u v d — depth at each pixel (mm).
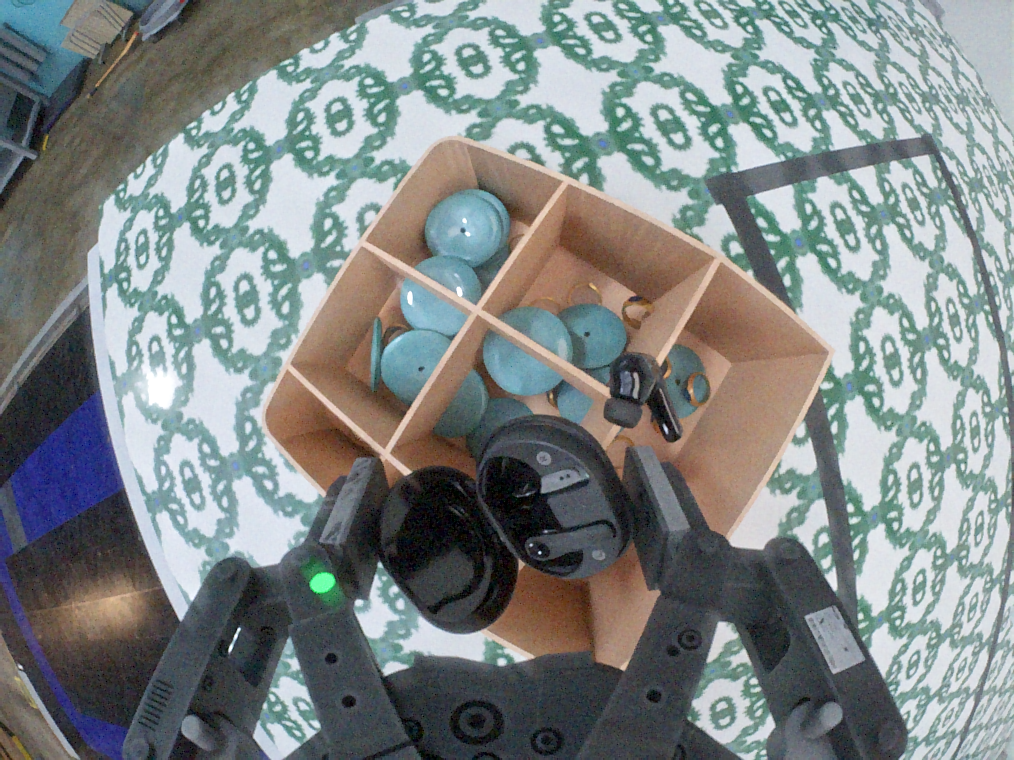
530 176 213
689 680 53
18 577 1284
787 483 287
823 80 278
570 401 270
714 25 285
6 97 794
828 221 282
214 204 312
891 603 279
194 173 314
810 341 176
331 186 305
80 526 1207
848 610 282
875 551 281
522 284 258
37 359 1233
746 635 81
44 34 739
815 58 278
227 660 64
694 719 291
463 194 262
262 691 72
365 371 301
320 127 306
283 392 236
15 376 1212
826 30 275
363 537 104
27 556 1264
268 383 309
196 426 314
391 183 302
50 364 1210
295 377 240
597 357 264
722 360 287
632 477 118
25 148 1112
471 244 270
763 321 195
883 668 278
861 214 280
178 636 61
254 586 80
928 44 260
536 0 294
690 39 287
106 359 325
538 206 247
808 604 65
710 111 287
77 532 1207
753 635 80
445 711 57
